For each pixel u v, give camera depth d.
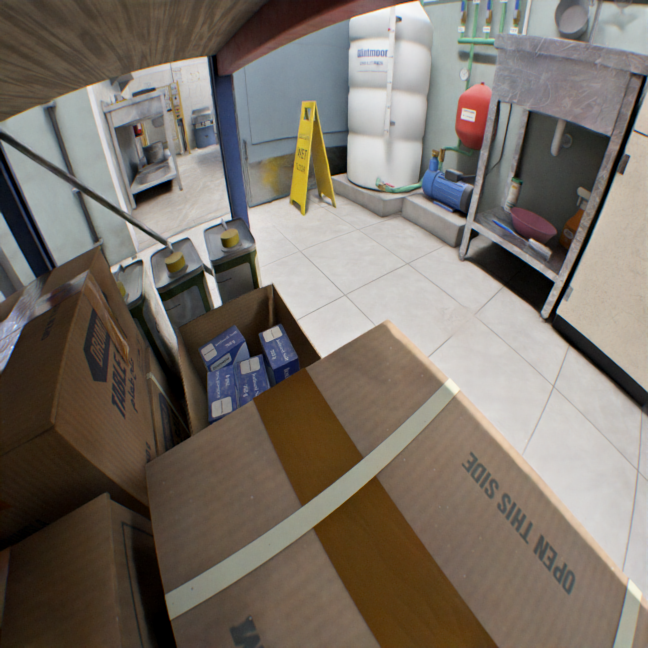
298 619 0.099
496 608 0.094
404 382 0.196
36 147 0.744
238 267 0.483
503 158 1.231
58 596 0.082
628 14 0.449
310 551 0.122
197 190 2.213
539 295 1.066
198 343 0.478
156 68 3.404
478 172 0.975
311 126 1.326
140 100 1.623
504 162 1.236
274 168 1.666
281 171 1.709
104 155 1.006
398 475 0.149
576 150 0.866
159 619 0.115
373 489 0.144
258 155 1.552
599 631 0.071
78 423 0.139
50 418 0.110
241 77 1.224
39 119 0.701
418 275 1.134
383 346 0.221
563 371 0.754
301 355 0.479
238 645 0.089
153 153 2.580
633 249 0.521
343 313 0.961
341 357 0.213
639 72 0.344
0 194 0.245
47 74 0.163
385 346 0.221
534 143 1.040
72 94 0.758
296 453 0.159
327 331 0.900
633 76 0.367
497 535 0.119
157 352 0.449
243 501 0.138
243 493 0.141
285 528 0.129
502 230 1.052
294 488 0.144
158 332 0.447
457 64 1.206
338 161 1.939
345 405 0.183
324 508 0.137
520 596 0.095
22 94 0.170
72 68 0.184
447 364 0.797
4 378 0.123
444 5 1.075
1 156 0.239
